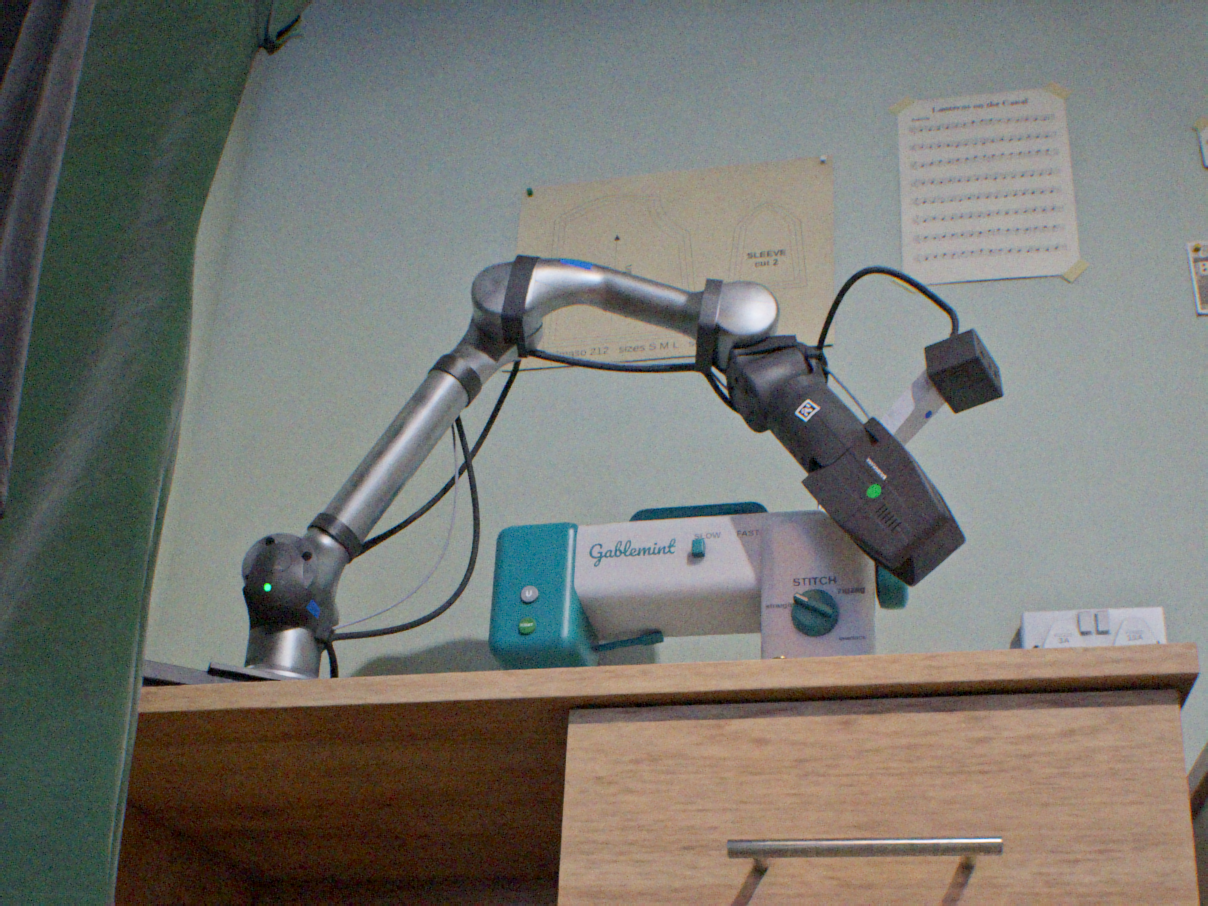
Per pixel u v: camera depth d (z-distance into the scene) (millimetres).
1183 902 789
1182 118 1607
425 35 1986
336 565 1193
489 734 1002
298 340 1839
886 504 1087
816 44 1791
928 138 1690
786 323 1645
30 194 678
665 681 907
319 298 1856
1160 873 798
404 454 1220
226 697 992
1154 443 1473
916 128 1700
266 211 1941
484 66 1932
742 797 882
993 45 1717
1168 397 1488
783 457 1586
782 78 1785
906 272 1629
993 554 1478
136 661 808
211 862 1384
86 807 743
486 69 1929
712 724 904
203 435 1824
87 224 942
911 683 864
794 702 895
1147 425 1483
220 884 1401
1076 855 814
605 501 1627
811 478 1147
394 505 1703
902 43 1755
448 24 1982
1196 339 1503
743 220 1716
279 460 1775
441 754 1051
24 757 766
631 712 922
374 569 1678
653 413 1652
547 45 1915
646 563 1280
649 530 1291
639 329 1698
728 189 1740
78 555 815
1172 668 823
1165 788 814
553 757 1041
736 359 1231
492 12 1968
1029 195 1622
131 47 979
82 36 729
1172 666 823
